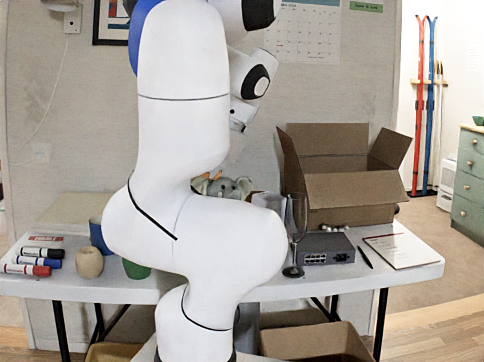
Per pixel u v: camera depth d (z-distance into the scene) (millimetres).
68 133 1347
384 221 1297
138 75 435
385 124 1618
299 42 1512
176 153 422
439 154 3913
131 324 1426
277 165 1527
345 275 953
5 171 1284
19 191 1310
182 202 475
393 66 1610
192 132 423
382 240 1152
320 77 1546
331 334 1218
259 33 1486
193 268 439
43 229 1028
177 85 411
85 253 851
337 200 1172
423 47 3779
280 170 1531
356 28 1569
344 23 1557
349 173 1252
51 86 1325
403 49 3829
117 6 1350
